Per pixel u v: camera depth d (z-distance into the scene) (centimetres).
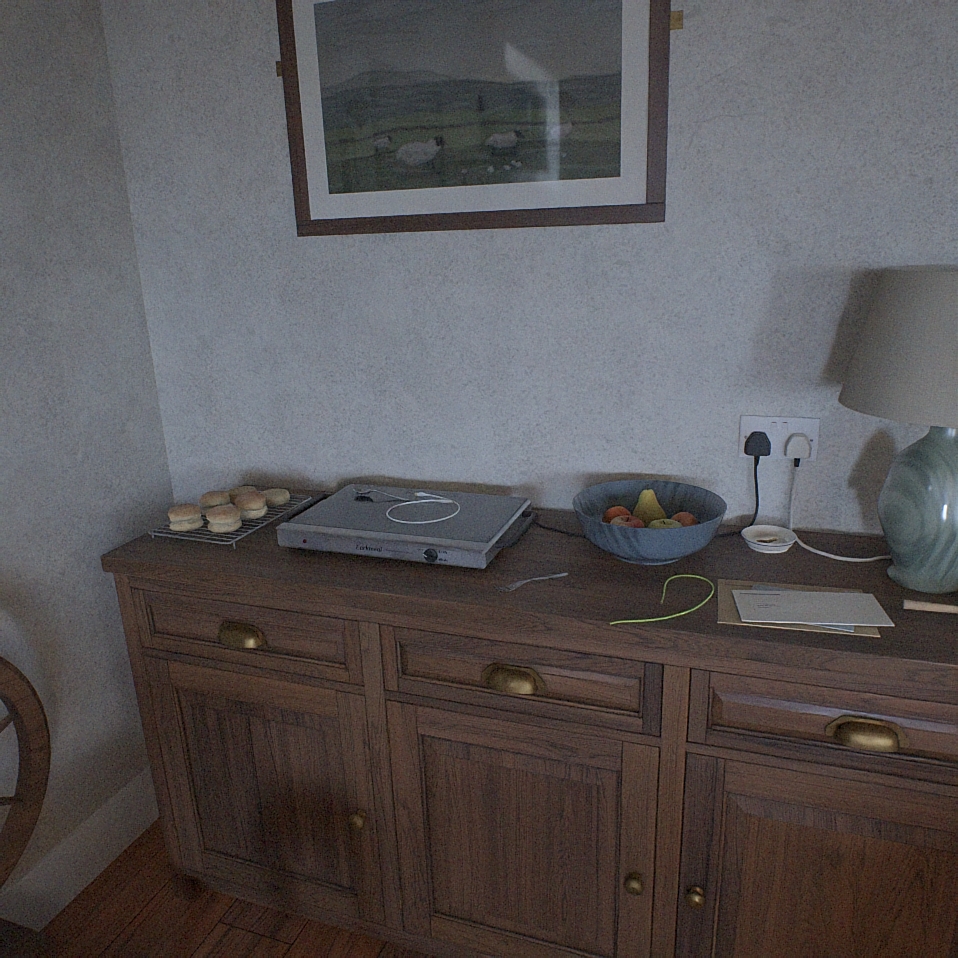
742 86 140.8
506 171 158.4
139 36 178.2
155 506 208.0
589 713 133.4
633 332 160.0
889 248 140.4
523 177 157.6
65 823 186.3
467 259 167.4
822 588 132.0
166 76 178.8
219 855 177.4
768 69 138.7
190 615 159.1
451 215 164.1
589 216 154.8
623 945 145.4
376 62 160.9
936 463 123.4
